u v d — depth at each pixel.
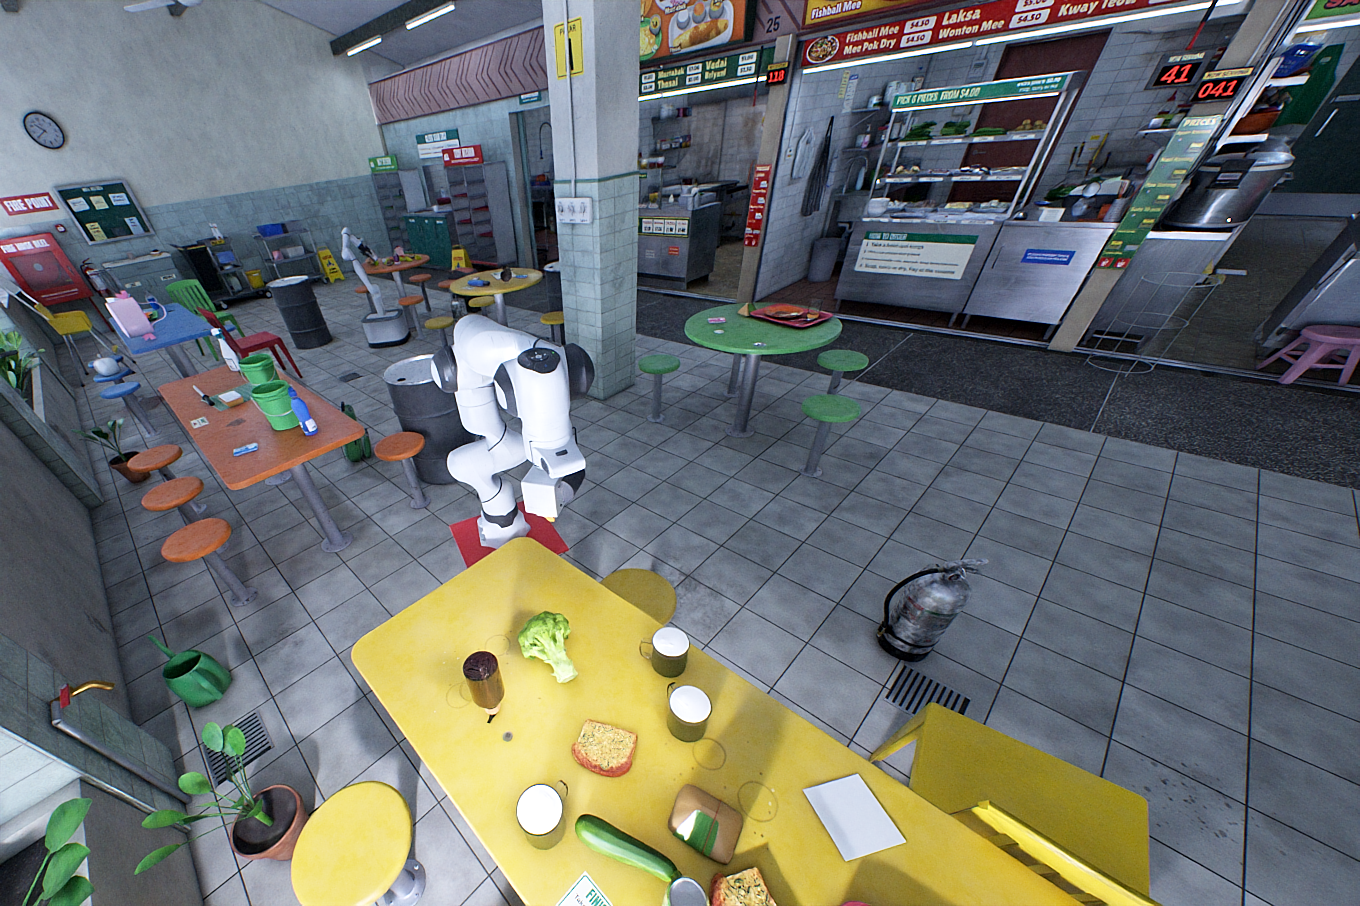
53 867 1.036
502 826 0.900
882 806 0.865
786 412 3.495
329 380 4.931
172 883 1.400
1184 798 1.446
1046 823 1.074
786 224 5.277
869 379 3.771
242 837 1.476
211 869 1.555
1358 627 1.809
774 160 4.615
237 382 2.959
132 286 7.247
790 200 5.119
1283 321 3.273
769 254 5.311
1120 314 3.645
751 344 2.621
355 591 2.488
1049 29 3.200
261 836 1.474
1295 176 5.965
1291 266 4.770
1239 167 2.999
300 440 2.248
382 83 8.170
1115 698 1.694
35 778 1.245
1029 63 5.418
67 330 5.334
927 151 6.287
